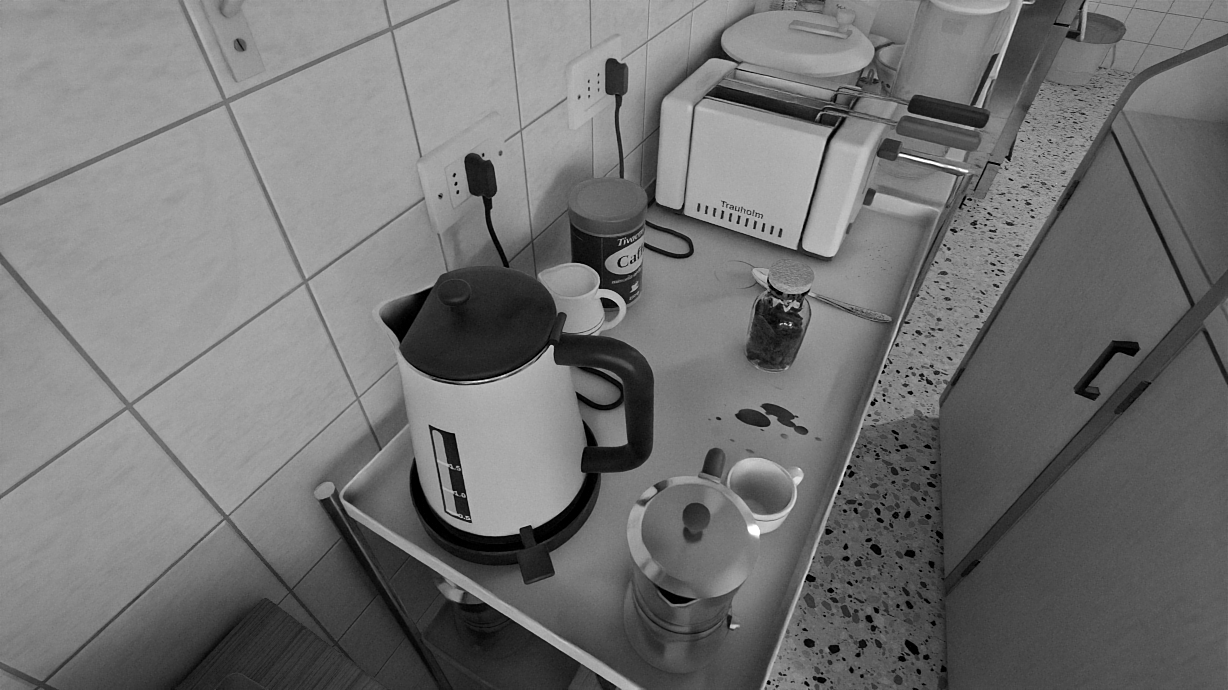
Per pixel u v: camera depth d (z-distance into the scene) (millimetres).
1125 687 737
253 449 523
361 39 472
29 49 307
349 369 589
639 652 489
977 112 727
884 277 825
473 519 519
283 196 461
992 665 1063
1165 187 913
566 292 677
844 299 795
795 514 584
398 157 545
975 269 2182
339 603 715
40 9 306
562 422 496
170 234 400
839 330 756
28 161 323
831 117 779
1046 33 1944
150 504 458
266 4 400
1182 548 703
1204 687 627
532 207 765
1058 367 1091
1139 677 719
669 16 896
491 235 666
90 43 328
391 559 778
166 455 456
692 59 1024
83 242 359
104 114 345
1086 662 819
